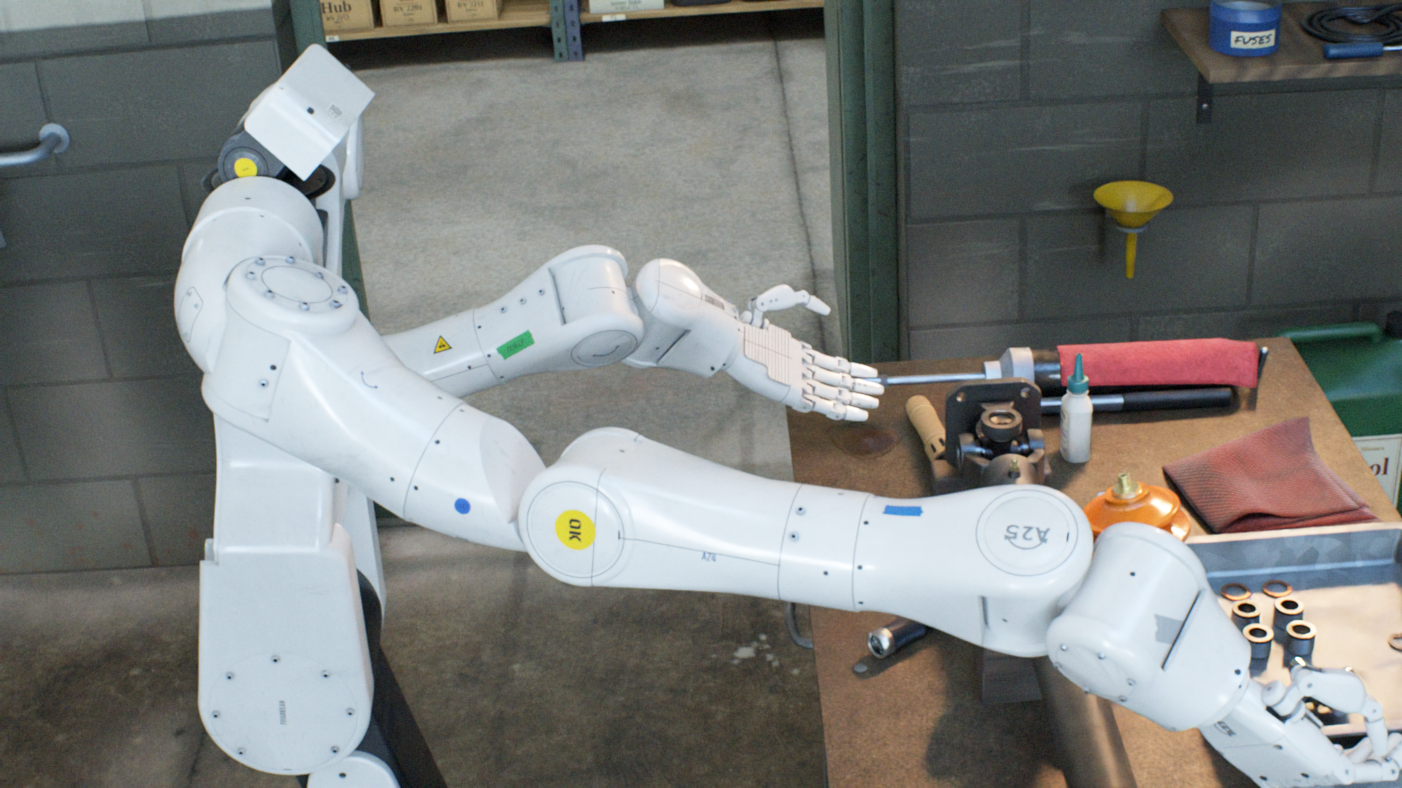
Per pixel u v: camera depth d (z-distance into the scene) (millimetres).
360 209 4896
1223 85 3016
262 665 1630
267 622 1609
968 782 1523
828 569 1220
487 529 1285
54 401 3264
